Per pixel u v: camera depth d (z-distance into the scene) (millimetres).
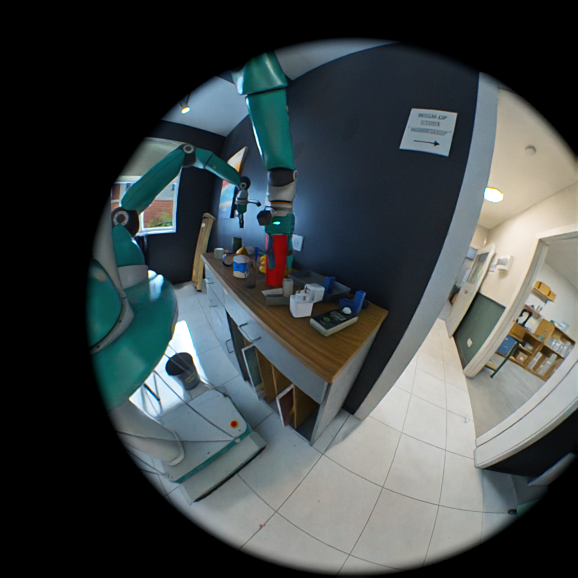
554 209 510
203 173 1089
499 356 2469
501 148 524
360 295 463
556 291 1692
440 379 1500
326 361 273
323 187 583
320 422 445
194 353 841
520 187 788
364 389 811
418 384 1372
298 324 352
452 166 327
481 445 651
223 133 864
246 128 718
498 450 475
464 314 2384
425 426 925
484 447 607
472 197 327
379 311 569
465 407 1134
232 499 216
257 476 386
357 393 851
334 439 738
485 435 702
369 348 657
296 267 798
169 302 183
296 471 491
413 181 414
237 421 490
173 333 180
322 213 628
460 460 622
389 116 328
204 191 1280
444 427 917
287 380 621
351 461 623
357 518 305
